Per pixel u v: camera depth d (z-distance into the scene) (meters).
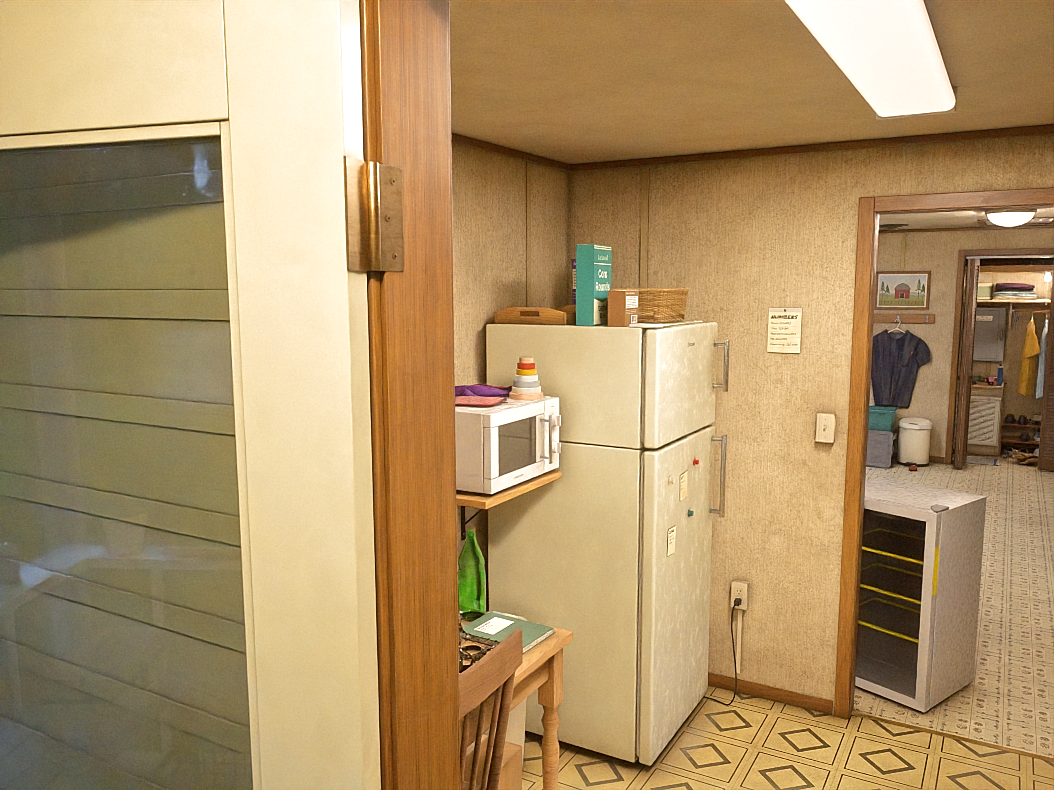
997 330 8.806
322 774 0.756
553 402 2.965
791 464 3.454
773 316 3.416
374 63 0.714
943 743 3.267
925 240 8.240
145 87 0.719
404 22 0.734
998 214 6.092
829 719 3.450
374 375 0.740
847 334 3.287
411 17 0.742
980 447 8.791
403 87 0.739
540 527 3.155
